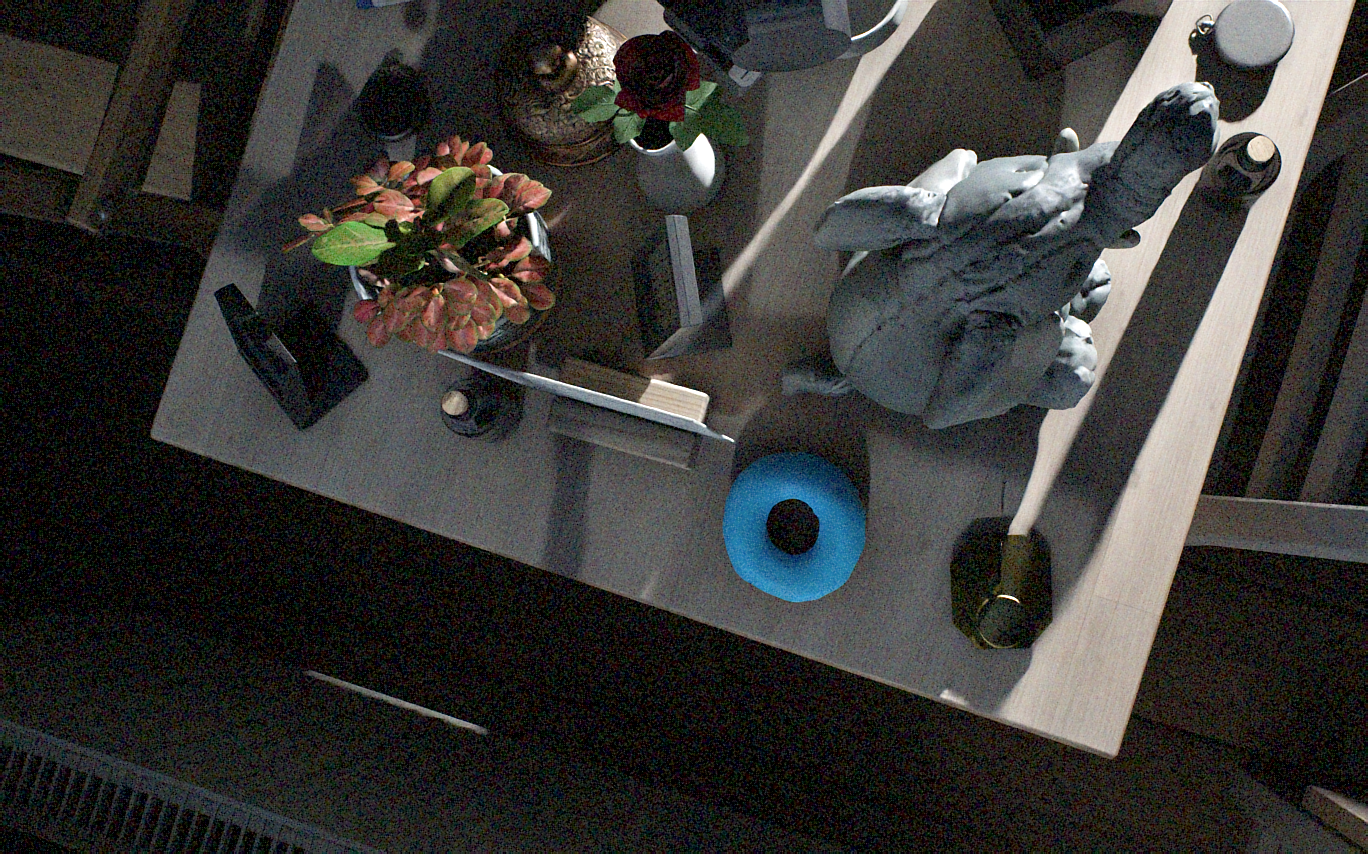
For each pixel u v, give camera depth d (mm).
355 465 1115
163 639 1658
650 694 1827
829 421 1072
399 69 1133
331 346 1121
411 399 1113
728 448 1080
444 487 1105
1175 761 1742
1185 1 1060
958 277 869
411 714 1652
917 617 1054
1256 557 1747
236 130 1949
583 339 1100
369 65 1136
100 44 1356
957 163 906
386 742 1517
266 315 1133
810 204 1085
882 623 1057
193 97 1341
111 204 1097
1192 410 1040
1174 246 1049
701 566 1077
